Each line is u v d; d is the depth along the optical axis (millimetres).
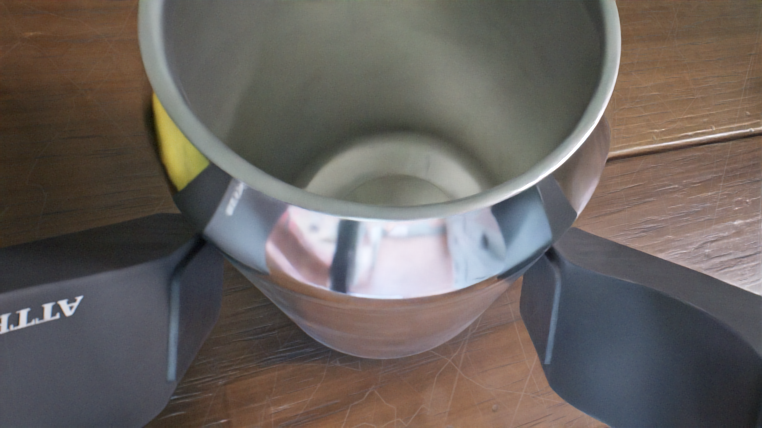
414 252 60
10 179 141
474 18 117
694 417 68
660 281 77
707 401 66
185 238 72
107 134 152
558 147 61
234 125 105
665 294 73
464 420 145
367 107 150
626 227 186
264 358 139
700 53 234
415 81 143
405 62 135
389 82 142
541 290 90
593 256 86
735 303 72
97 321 59
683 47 233
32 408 55
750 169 213
